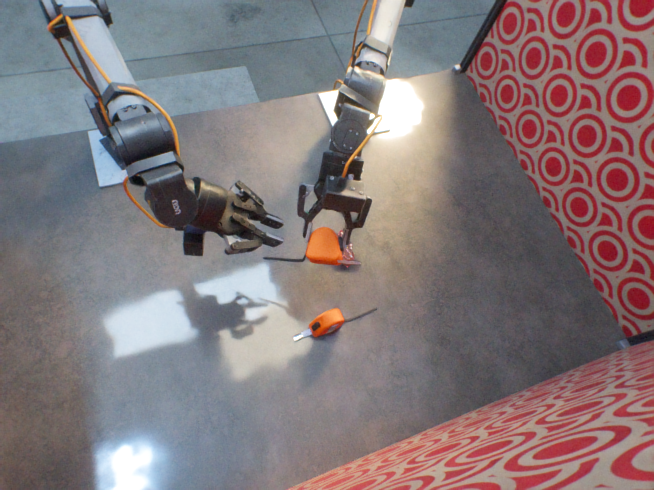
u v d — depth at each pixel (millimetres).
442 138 1255
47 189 1006
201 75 2189
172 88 2128
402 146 1220
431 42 2559
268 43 2354
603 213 1057
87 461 805
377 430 904
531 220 1185
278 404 895
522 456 392
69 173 1030
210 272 986
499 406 836
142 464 816
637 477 249
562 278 1125
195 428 854
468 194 1188
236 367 911
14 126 1912
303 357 941
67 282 928
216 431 857
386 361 966
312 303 993
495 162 1249
